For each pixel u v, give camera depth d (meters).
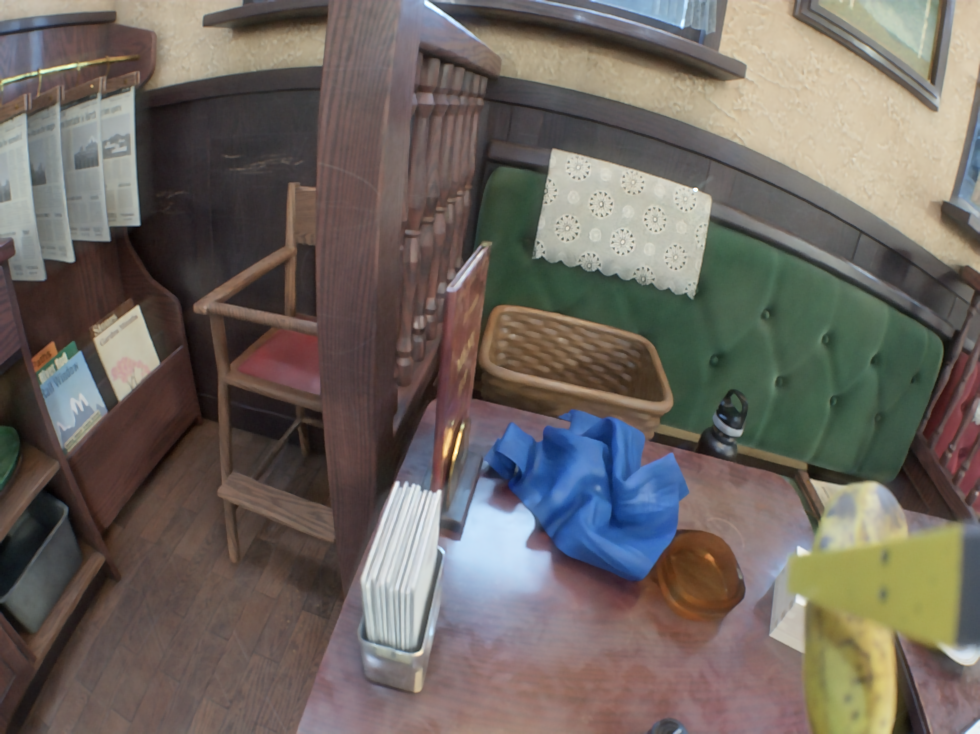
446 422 0.409
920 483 0.981
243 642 0.932
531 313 0.921
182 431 1.339
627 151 0.912
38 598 0.638
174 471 1.264
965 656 0.376
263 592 1.049
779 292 0.906
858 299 0.884
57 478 0.731
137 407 1.085
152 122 0.928
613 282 0.953
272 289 1.192
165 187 1.039
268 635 0.965
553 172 0.878
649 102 0.851
